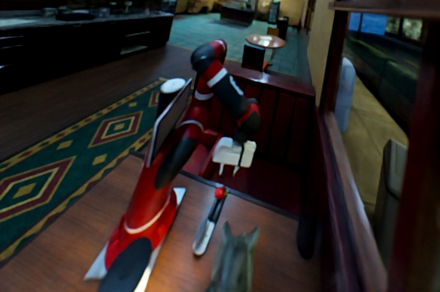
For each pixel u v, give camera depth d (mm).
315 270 518
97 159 1213
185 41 4126
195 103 712
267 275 492
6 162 1101
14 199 941
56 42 1925
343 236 436
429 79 282
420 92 296
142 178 506
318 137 811
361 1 472
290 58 4268
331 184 562
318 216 627
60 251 470
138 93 1978
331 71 926
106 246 487
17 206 917
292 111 1122
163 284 447
